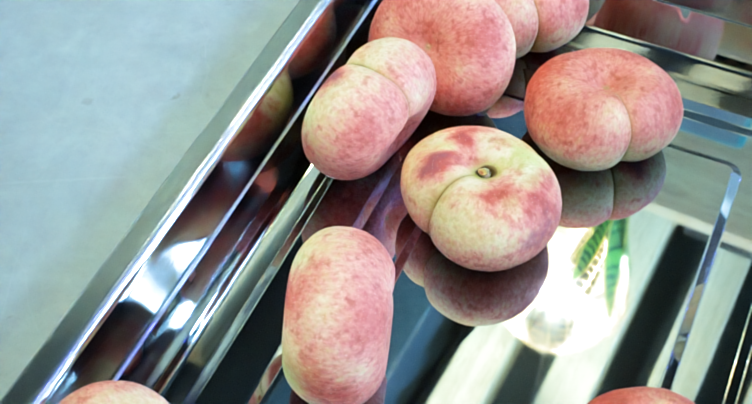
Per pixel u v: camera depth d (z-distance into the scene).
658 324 0.557
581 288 0.569
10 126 0.628
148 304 0.522
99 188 0.603
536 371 0.539
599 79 0.608
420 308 0.559
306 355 0.481
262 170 0.586
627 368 0.542
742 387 0.538
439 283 0.568
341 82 0.567
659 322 0.558
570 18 0.650
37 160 0.614
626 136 0.594
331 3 0.626
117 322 0.504
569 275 0.574
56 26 0.678
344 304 0.475
